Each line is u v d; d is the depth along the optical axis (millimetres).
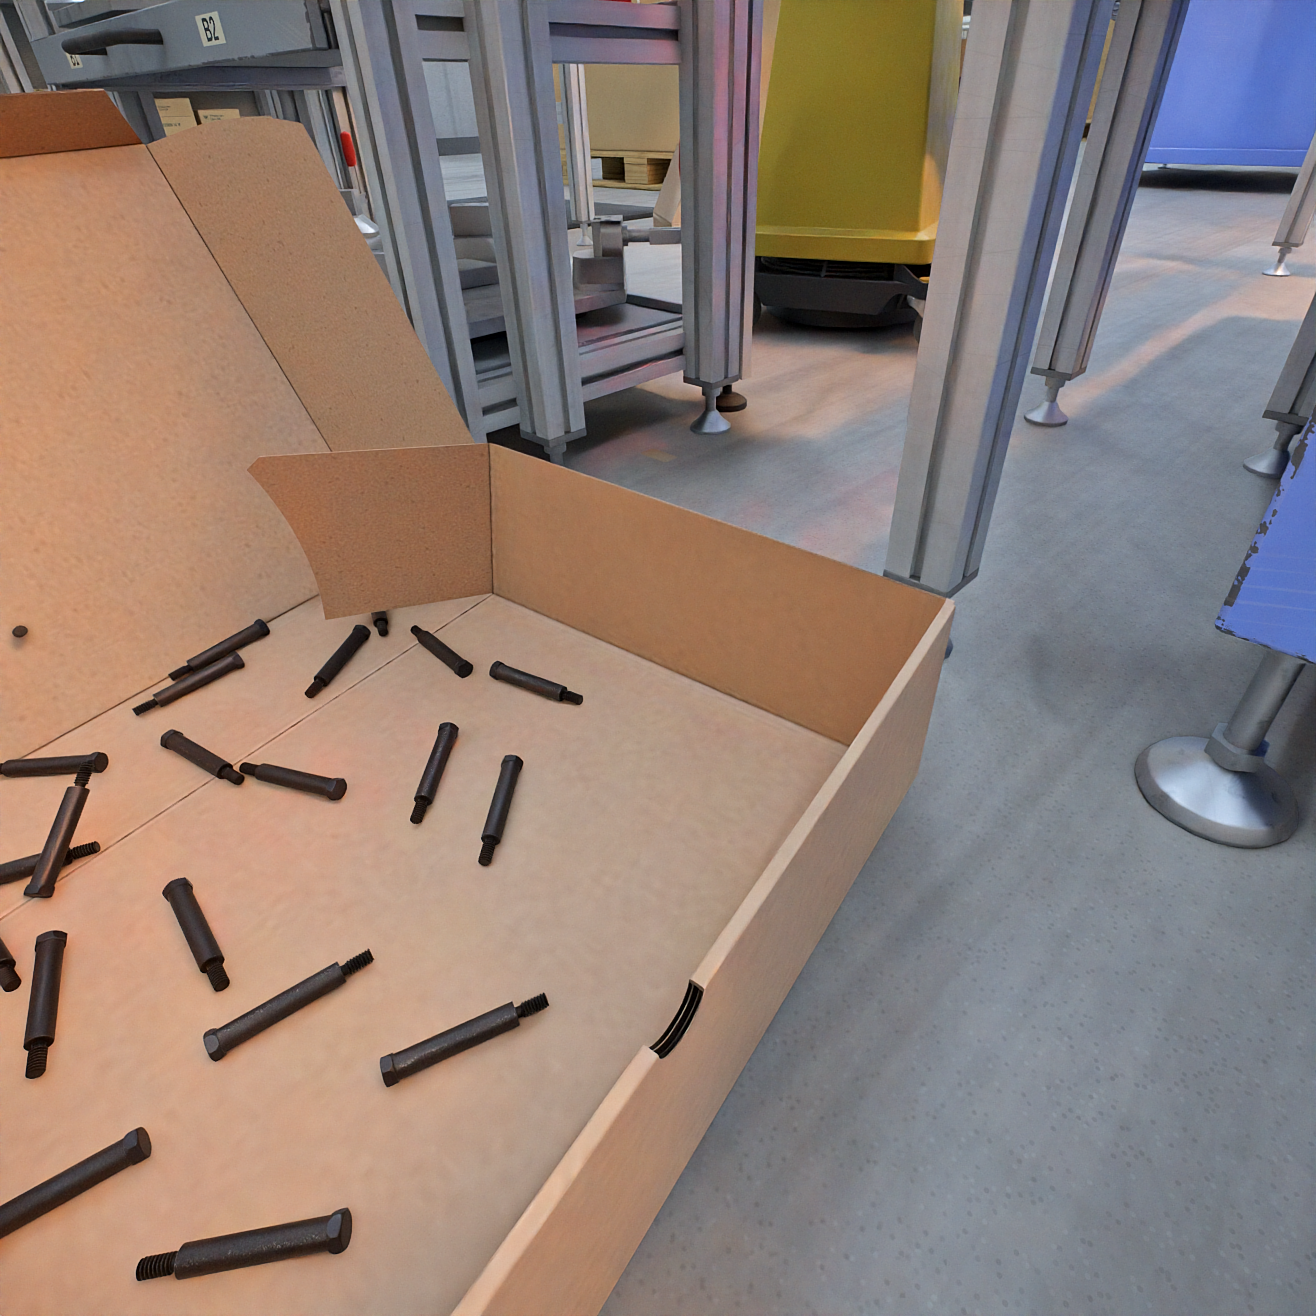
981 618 556
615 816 385
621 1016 305
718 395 864
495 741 431
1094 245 766
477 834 380
